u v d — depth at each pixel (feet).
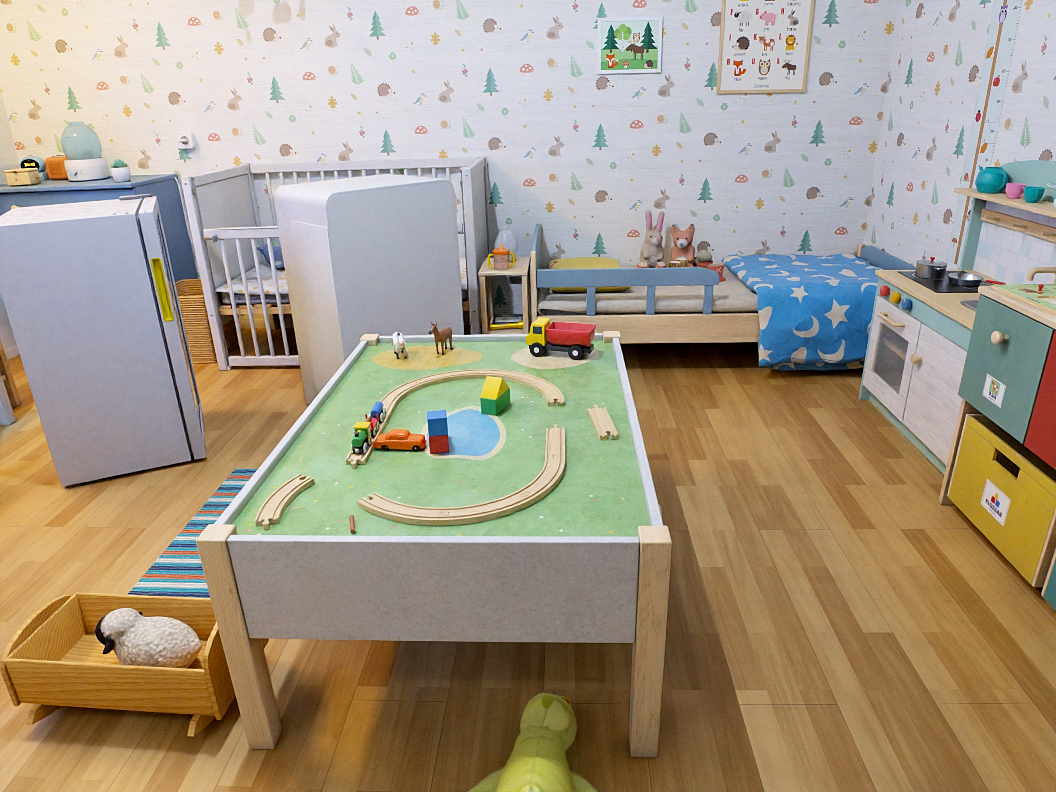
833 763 4.210
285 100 11.343
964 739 4.326
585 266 10.755
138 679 4.362
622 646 5.188
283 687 4.892
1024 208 6.887
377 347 6.941
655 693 4.086
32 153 11.815
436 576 3.847
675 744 4.380
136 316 7.240
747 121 11.185
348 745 4.433
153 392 7.565
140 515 7.019
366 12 10.797
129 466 7.719
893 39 10.595
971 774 4.097
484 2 10.681
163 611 5.034
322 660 5.127
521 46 10.900
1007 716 4.472
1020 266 7.559
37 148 11.780
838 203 11.614
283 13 10.844
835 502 6.918
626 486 4.356
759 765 4.218
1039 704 4.548
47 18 10.981
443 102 11.264
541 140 11.430
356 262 7.788
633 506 4.142
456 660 5.100
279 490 4.357
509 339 6.996
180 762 4.329
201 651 4.945
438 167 11.507
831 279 10.022
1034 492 5.419
